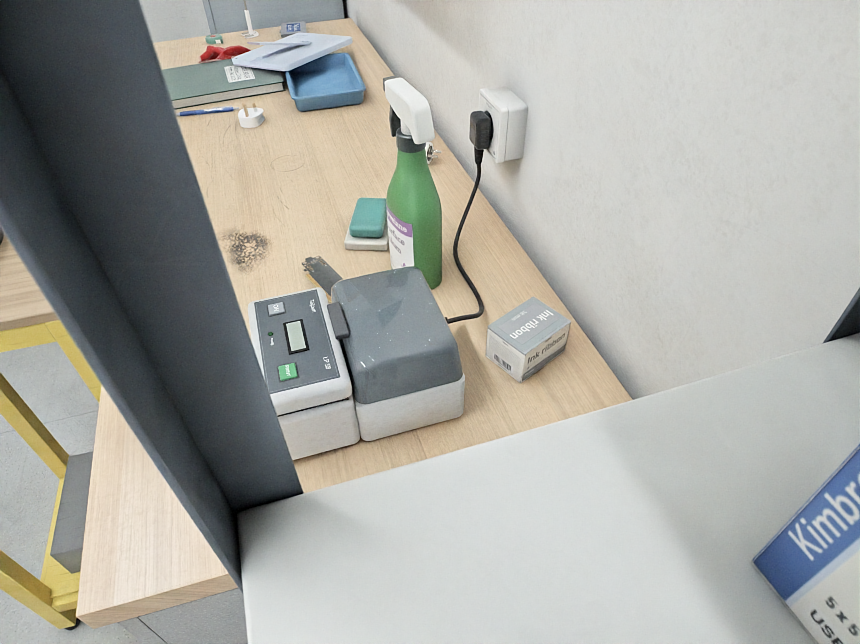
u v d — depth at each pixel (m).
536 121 0.734
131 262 0.156
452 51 0.969
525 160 0.793
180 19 2.540
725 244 0.463
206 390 0.197
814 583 0.200
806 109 0.363
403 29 1.225
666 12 0.464
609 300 0.662
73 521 1.223
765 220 0.417
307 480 0.565
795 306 0.408
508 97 0.768
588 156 0.634
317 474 0.570
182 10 2.518
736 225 0.446
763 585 0.223
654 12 0.477
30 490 1.558
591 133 0.617
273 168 1.019
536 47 0.688
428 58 1.105
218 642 0.594
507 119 0.748
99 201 0.141
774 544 0.215
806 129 0.366
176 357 0.183
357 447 0.592
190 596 0.506
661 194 0.527
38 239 0.117
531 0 0.672
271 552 0.237
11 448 1.659
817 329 0.394
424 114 0.603
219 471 0.230
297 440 0.552
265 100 1.241
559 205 0.727
